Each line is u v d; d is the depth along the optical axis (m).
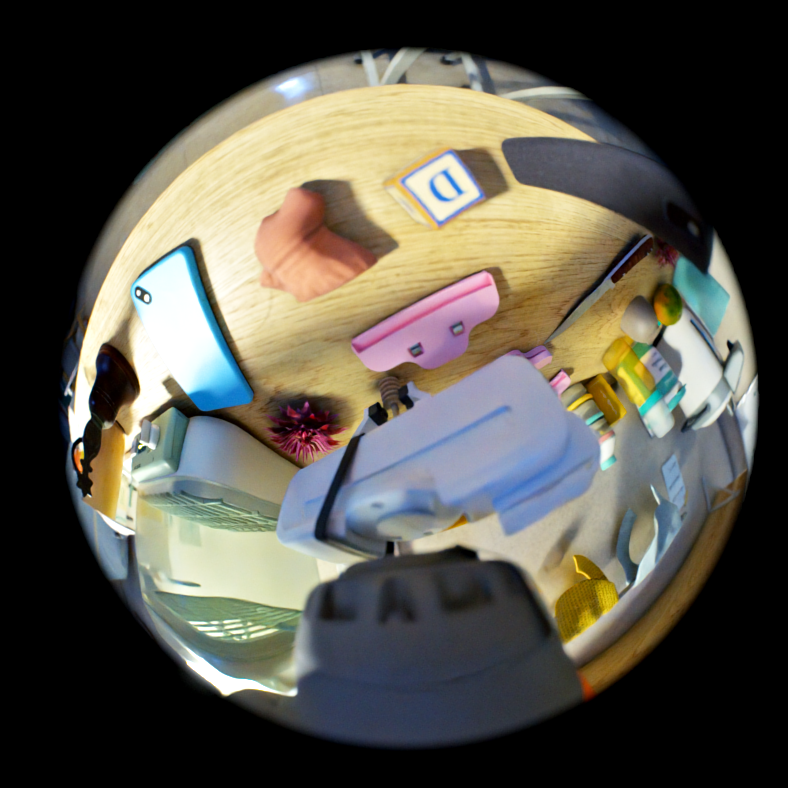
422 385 0.226
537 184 0.068
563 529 0.278
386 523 0.097
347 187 0.076
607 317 0.203
